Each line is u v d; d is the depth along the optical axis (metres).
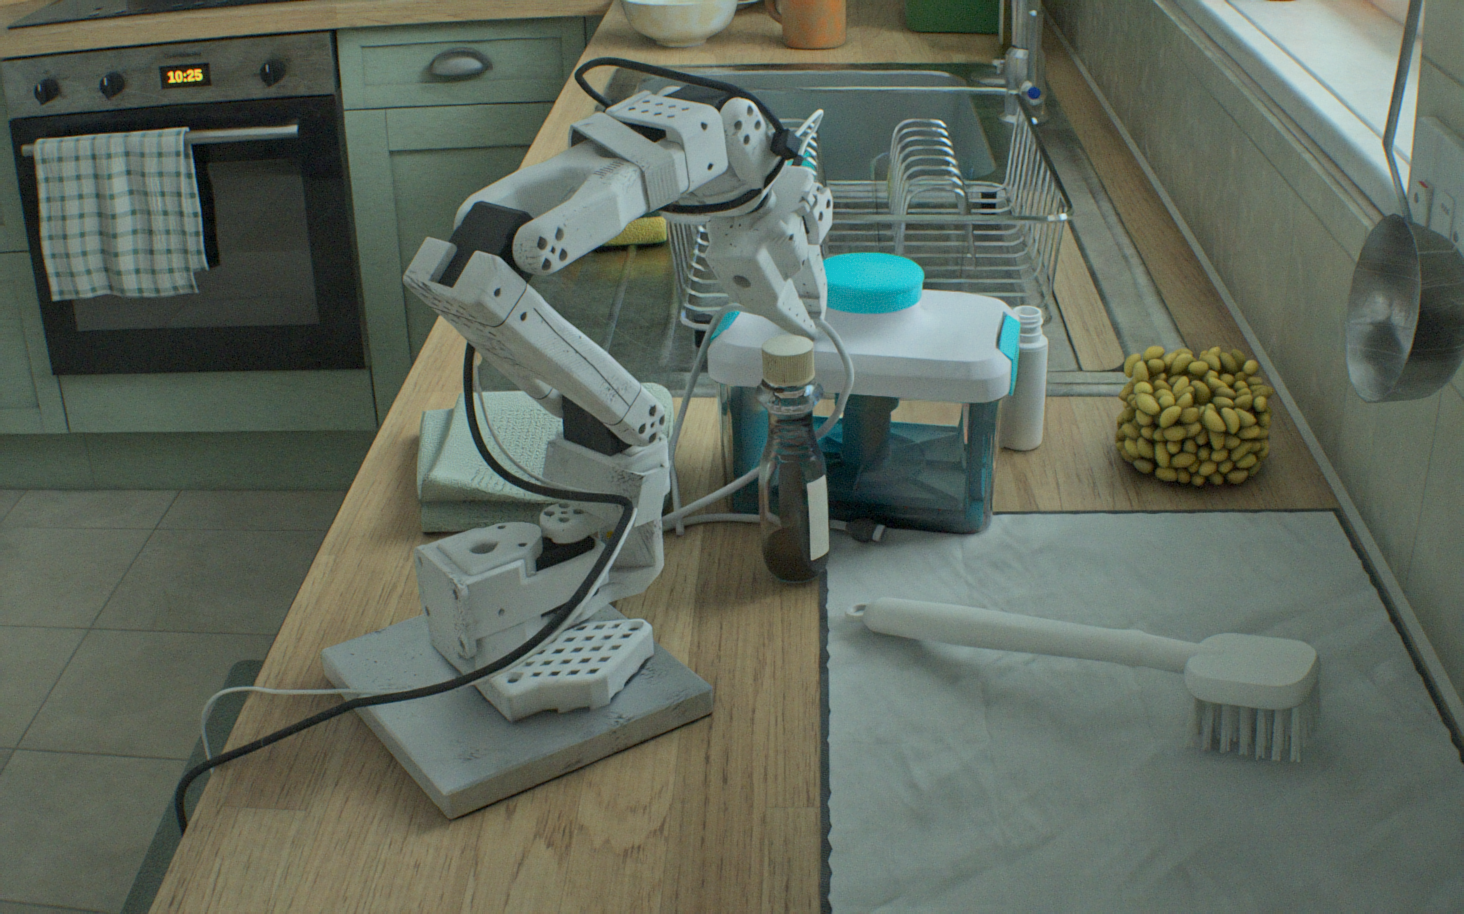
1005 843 0.709
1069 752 0.766
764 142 0.792
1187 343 1.197
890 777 0.754
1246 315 1.221
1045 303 1.202
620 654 0.790
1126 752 0.764
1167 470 0.992
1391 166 0.656
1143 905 0.668
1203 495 0.989
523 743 0.756
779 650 0.852
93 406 2.825
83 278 2.612
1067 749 0.768
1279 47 1.244
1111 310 1.249
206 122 2.554
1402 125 1.033
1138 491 0.996
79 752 2.246
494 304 0.687
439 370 1.178
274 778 0.757
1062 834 0.713
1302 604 0.874
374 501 1.004
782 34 2.063
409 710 0.780
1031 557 0.928
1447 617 0.802
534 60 2.532
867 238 1.418
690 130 0.751
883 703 0.807
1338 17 1.348
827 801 0.740
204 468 2.944
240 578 2.684
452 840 0.719
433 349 1.212
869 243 1.334
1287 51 1.223
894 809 0.733
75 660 2.459
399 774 0.762
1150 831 0.712
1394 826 0.702
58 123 2.556
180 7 2.509
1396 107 0.641
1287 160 1.093
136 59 2.505
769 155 0.798
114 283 2.621
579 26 2.498
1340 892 0.666
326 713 0.763
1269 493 0.989
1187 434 0.982
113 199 2.544
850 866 0.699
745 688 0.823
